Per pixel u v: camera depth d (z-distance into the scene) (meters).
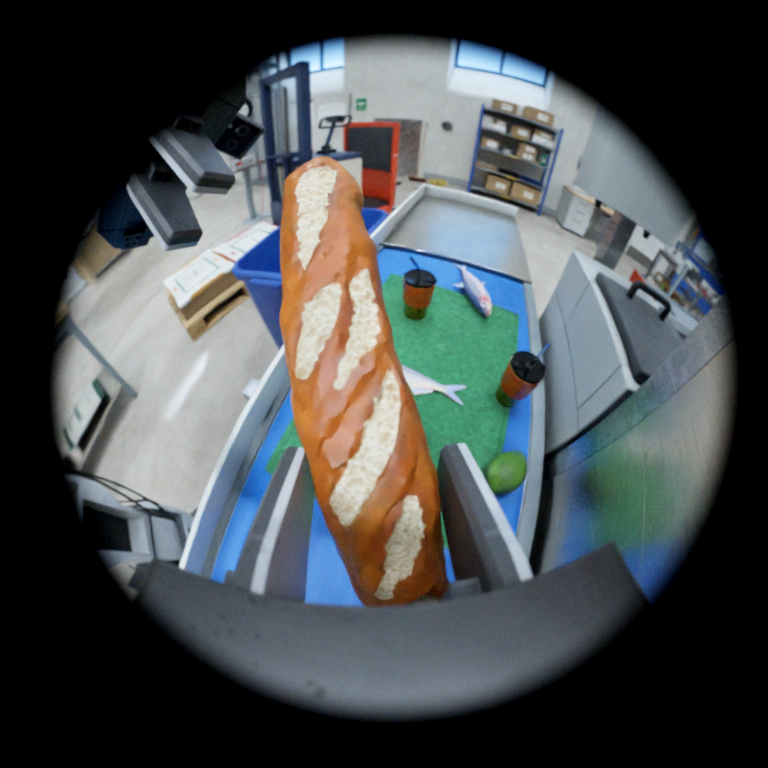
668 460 0.129
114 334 1.528
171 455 1.037
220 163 0.063
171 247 0.070
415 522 0.076
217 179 0.060
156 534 0.311
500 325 0.539
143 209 0.058
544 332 0.569
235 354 1.441
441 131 3.019
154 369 1.337
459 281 0.625
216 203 3.582
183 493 0.939
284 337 0.084
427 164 3.674
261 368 1.395
